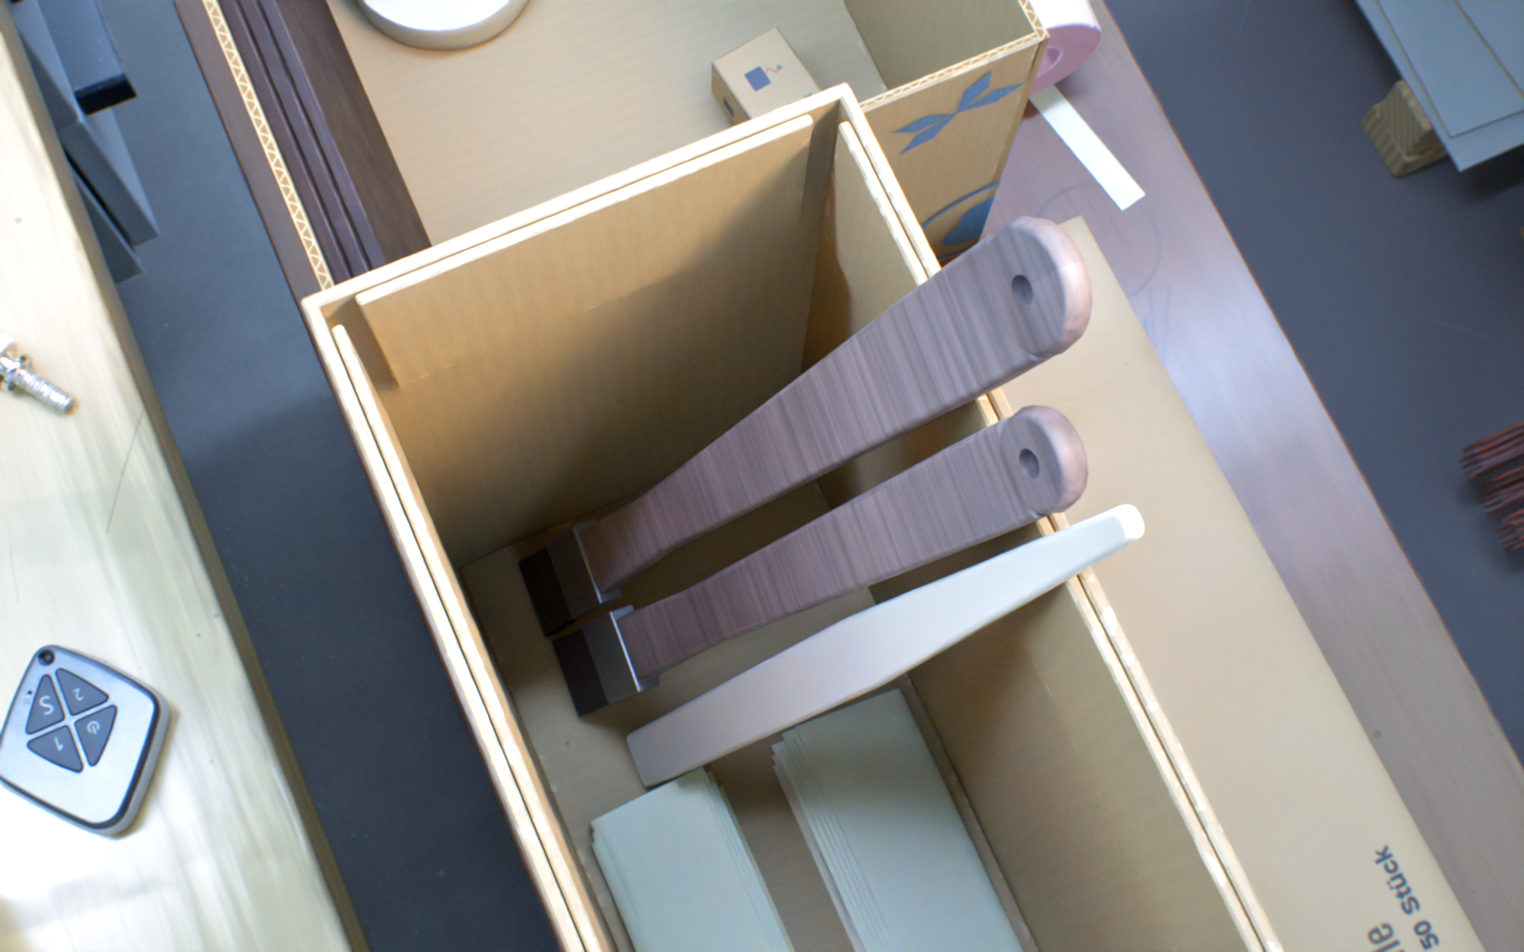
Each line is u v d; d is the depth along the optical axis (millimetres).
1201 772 792
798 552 633
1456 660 857
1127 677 526
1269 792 790
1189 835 515
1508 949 824
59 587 732
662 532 715
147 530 738
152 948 697
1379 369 1360
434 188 904
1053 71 907
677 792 807
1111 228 909
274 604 1593
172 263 1671
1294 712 799
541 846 511
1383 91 1418
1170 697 800
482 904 1532
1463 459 1281
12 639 726
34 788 696
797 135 569
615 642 777
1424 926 777
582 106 916
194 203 1687
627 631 766
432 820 1549
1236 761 793
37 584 732
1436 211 1393
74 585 732
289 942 699
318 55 804
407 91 916
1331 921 777
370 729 1568
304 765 1559
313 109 740
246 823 710
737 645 849
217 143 1702
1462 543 1327
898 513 576
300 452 1629
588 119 914
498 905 1532
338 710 1571
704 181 571
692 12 931
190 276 1669
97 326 760
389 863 1540
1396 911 778
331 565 1603
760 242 649
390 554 1607
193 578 734
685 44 926
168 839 708
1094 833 636
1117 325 843
